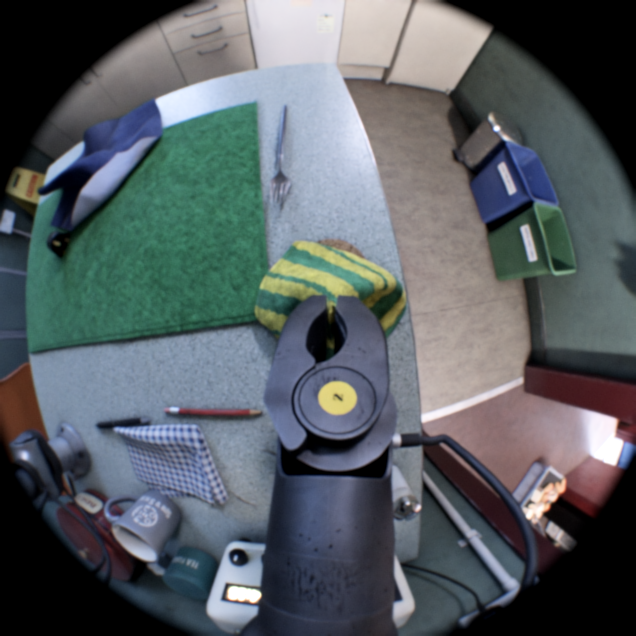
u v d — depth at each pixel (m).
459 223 1.055
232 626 0.102
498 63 0.553
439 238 1.046
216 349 0.262
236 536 0.256
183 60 0.630
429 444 0.129
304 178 0.271
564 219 0.675
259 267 0.262
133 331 0.253
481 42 0.523
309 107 0.274
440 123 1.071
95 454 0.246
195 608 0.166
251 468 0.261
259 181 0.264
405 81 1.042
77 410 0.246
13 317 0.467
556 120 0.469
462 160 1.024
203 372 0.261
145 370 0.257
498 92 0.698
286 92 0.273
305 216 0.270
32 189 0.553
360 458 0.095
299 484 0.086
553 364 0.895
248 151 0.264
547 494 0.832
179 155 0.260
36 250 0.240
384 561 0.061
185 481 0.251
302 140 0.272
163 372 0.258
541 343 0.977
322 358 0.194
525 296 1.071
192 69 0.717
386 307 0.265
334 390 0.109
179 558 0.215
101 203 0.243
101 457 0.247
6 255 0.527
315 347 0.170
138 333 0.253
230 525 0.257
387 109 1.054
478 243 1.058
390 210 1.036
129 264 0.254
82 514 0.172
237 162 0.263
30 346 0.236
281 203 0.269
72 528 0.148
